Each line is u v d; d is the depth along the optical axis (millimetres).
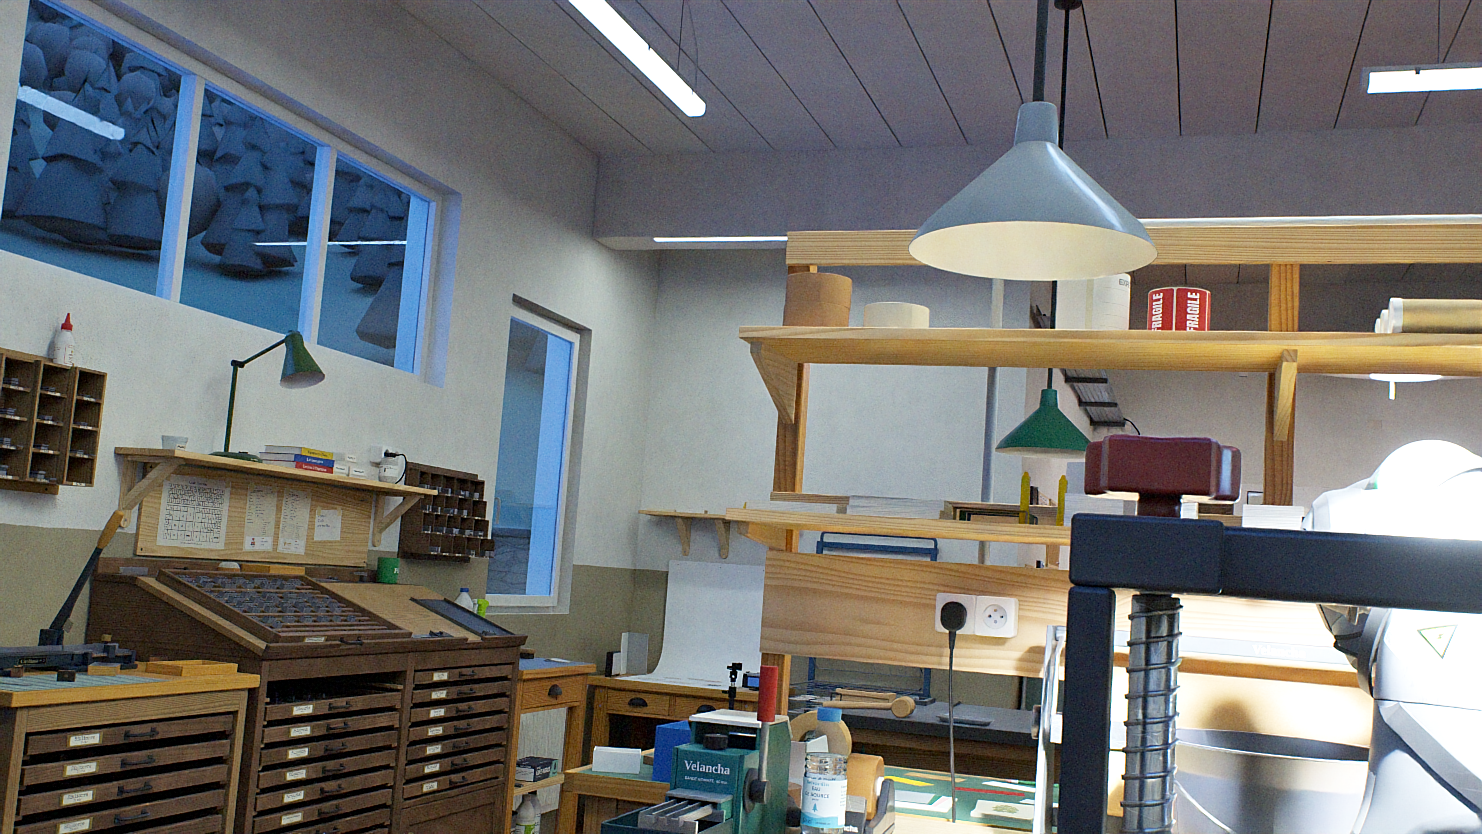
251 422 4436
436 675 4436
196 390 4189
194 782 3377
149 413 4006
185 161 4248
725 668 7204
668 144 6589
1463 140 5626
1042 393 4528
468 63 5647
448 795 4526
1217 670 2207
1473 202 5585
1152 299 2151
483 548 5741
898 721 4162
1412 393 10462
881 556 7080
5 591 3543
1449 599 370
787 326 2260
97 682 3112
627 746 7384
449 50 5504
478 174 5754
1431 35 4803
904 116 5961
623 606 7357
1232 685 2029
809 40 5196
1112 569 376
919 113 5910
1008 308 7034
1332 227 2231
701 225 6647
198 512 4192
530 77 5811
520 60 5622
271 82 4474
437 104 5433
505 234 5991
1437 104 5443
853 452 7195
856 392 7231
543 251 6338
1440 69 4113
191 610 3686
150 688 3202
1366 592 377
